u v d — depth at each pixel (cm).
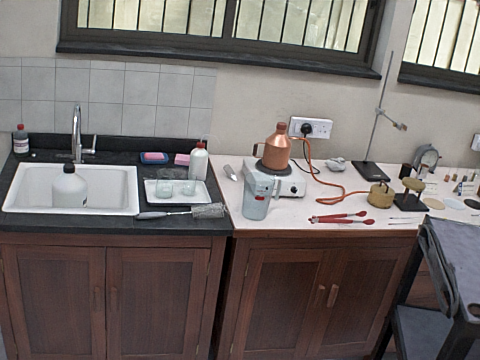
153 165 213.2
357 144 247.7
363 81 232.0
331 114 236.8
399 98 240.3
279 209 194.4
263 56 224.2
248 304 198.6
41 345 188.4
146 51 202.3
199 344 203.3
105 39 207.8
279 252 189.3
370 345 228.5
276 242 187.1
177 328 197.9
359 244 196.5
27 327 182.7
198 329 199.5
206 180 207.7
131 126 218.0
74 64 199.6
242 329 204.6
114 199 209.7
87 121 212.5
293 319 209.1
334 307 211.1
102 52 198.2
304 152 235.9
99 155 214.4
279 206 196.6
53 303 179.8
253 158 217.1
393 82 235.5
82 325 187.5
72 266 173.9
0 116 202.1
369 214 201.5
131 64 205.1
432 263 142.5
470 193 235.0
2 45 189.0
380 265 205.3
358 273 204.6
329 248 194.2
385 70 231.6
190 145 227.0
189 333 199.6
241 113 227.0
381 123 244.9
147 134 221.4
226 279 213.5
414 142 254.5
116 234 167.5
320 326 213.9
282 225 183.8
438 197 227.2
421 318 174.4
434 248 143.2
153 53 203.2
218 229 175.2
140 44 212.3
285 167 207.0
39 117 206.6
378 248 199.5
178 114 220.1
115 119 214.9
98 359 196.8
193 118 222.5
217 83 217.9
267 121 231.6
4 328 179.6
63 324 185.5
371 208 206.7
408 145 254.6
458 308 120.4
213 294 191.9
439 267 136.1
